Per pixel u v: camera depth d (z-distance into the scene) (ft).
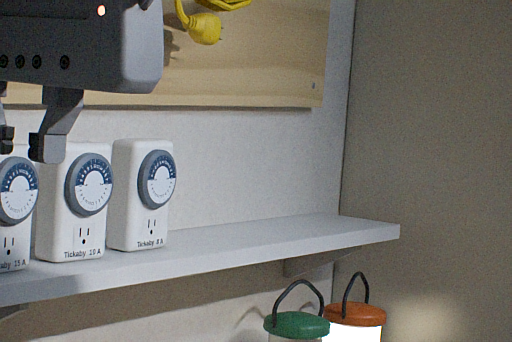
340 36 6.015
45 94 2.467
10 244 3.862
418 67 5.930
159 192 4.475
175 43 4.856
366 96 6.083
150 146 4.453
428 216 5.933
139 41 2.332
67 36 2.388
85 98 4.460
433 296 5.935
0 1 2.522
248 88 5.309
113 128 4.701
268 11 5.367
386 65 6.019
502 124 5.718
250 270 5.598
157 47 2.369
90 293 4.701
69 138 4.504
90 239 4.203
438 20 5.865
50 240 4.103
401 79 5.980
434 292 5.932
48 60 2.422
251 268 5.602
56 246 4.098
